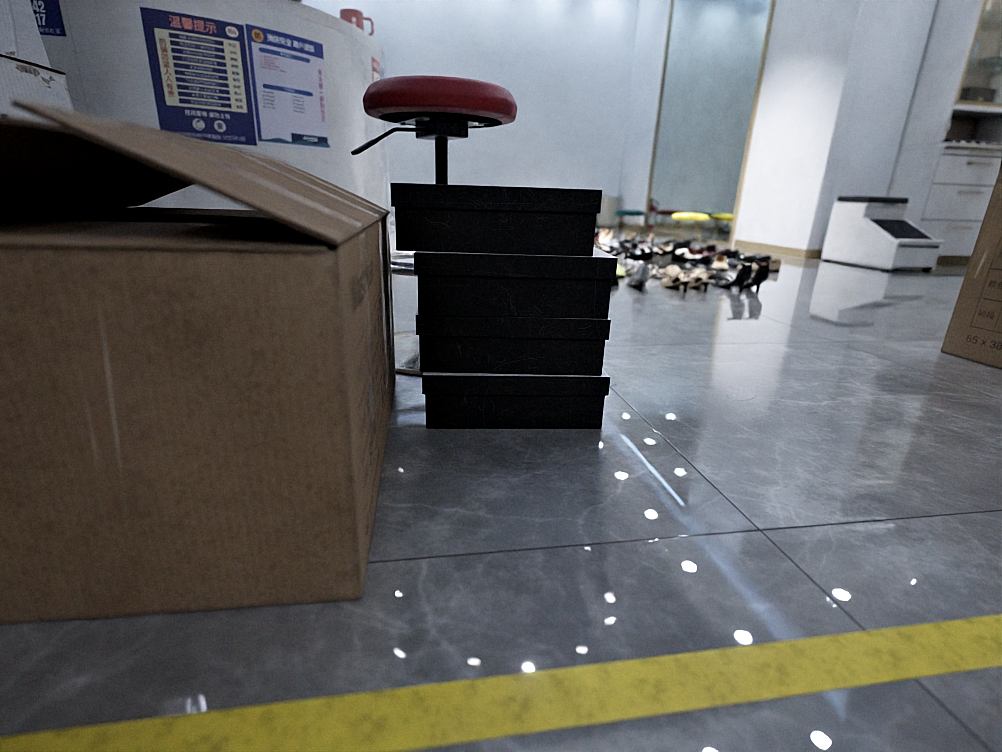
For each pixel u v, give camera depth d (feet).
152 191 2.717
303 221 1.310
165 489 1.429
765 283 8.370
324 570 1.586
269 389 1.374
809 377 3.903
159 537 1.474
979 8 10.089
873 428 3.045
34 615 1.508
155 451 1.390
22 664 1.390
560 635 1.539
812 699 1.366
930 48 11.023
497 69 20.567
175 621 1.542
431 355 2.745
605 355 4.277
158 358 1.313
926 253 10.423
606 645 1.510
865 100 11.315
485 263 2.563
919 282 9.061
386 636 1.515
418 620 1.575
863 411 3.292
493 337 2.720
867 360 4.382
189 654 1.436
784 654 1.497
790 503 2.255
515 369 2.784
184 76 4.787
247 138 5.206
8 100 2.522
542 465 2.503
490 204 2.492
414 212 2.515
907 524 2.134
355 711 1.293
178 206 5.072
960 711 1.347
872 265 10.809
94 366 1.299
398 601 1.646
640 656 1.477
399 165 21.136
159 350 1.307
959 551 1.976
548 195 2.482
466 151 21.376
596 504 2.200
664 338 4.860
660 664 1.452
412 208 2.509
